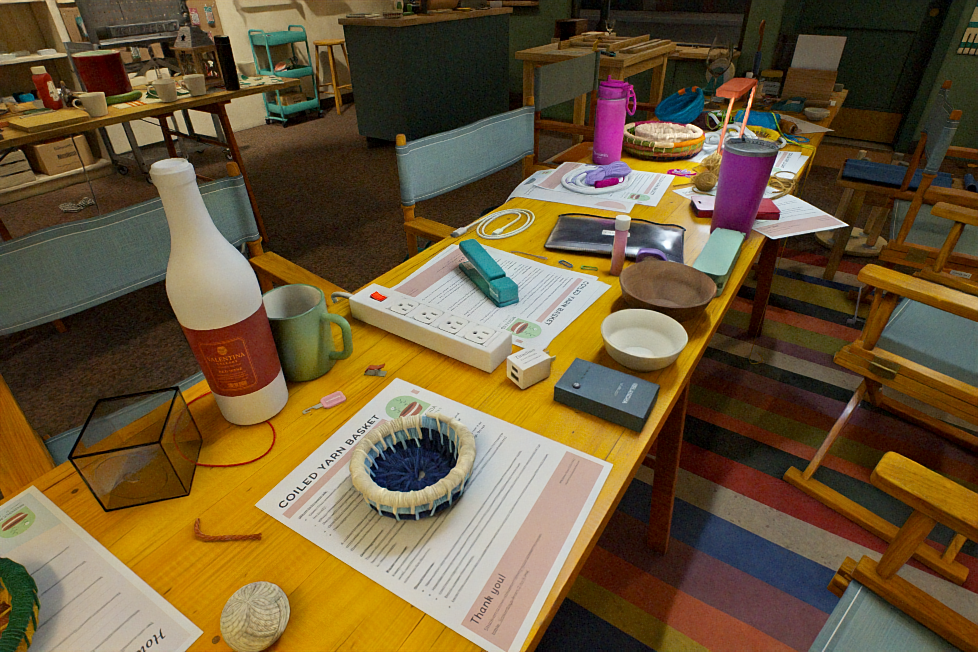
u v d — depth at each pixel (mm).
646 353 673
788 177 1226
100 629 400
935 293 996
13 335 2091
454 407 602
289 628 402
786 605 1149
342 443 559
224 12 4359
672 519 1339
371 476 501
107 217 941
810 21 3961
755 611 1141
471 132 1420
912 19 3628
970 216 1304
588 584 1202
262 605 374
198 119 4460
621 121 1260
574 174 1246
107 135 3616
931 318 1317
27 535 470
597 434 564
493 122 1490
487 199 3219
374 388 633
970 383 1092
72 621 406
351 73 3912
